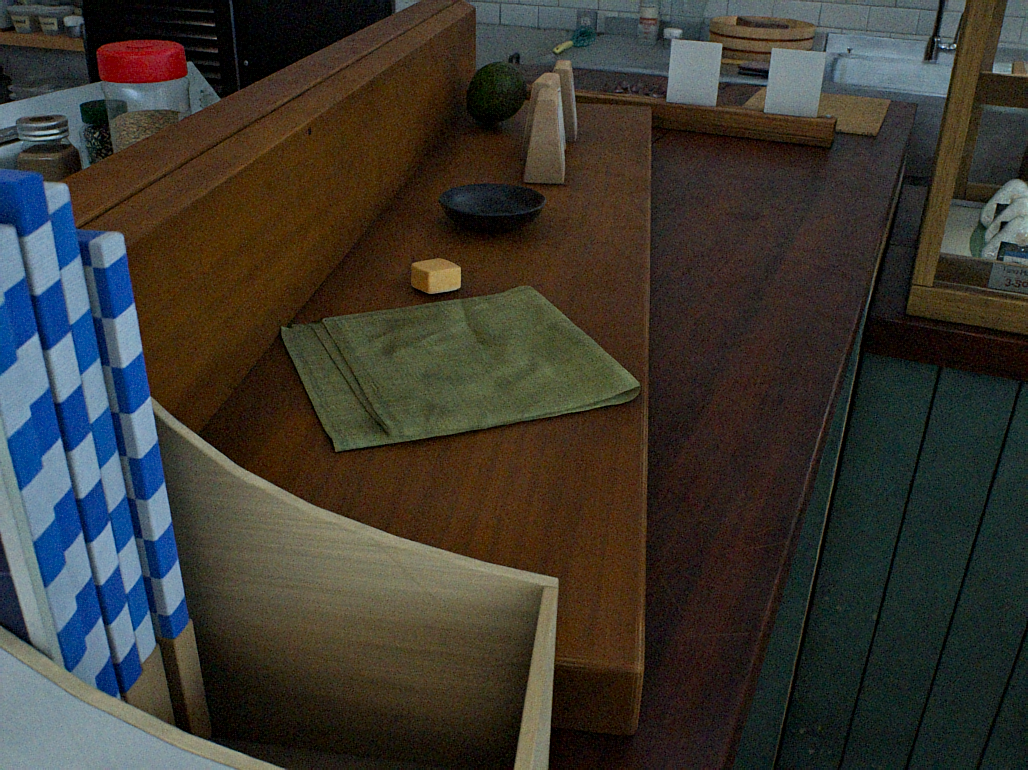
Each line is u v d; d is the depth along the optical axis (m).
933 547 1.305
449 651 0.351
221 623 0.360
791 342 0.751
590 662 0.384
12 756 0.251
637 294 0.726
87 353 0.262
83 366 0.261
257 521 0.336
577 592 0.421
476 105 1.175
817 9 3.134
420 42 1.002
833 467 1.241
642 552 0.448
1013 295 1.120
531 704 0.283
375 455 0.517
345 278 0.744
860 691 1.450
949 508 1.273
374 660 0.358
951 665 1.368
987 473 1.232
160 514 0.300
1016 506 1.235
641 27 3.283
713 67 1.351
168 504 0.305
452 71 1.175
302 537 0.336
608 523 0.467
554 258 0.792
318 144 0.698
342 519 0.334
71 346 0.252
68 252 0.250
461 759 0.376
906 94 2.571
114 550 0.282
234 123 0.611
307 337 0.642
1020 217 1.152
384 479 0.497
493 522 0.466
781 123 1.327
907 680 1.407
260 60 1.567
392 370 0.597
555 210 0.907
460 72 1.228
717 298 0.828
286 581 0.346
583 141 1.150
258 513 0.334
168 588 0.311
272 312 0.632
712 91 1.366
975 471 1.238
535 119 0.955
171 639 0.319
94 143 0.896
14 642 0.235
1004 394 1.183
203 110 0.644
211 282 0.534
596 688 0.388
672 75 1.378
